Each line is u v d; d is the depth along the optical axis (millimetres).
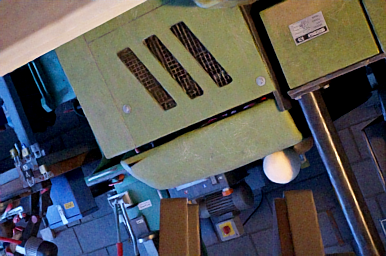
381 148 1931
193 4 1799
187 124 1897
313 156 4089
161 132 1934
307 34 1712
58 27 285
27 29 290
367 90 2426
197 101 1868
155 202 3940
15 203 4351
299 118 2674
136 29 1879
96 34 1931
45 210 4181
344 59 1686
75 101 3992
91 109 2000
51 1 283
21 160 4014
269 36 1755
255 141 1869
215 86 1837
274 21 1743
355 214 1761
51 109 3916
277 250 135
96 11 278
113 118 1980
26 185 4028
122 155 3961
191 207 135
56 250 4104
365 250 1766
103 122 1996
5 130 5017
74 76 1992
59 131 4820
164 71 1881
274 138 1850
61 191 4442
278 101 1786
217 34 1796
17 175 4068
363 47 1663
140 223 3987
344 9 1667
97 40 1933
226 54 1802
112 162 3963
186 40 1944
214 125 1883
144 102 1929
